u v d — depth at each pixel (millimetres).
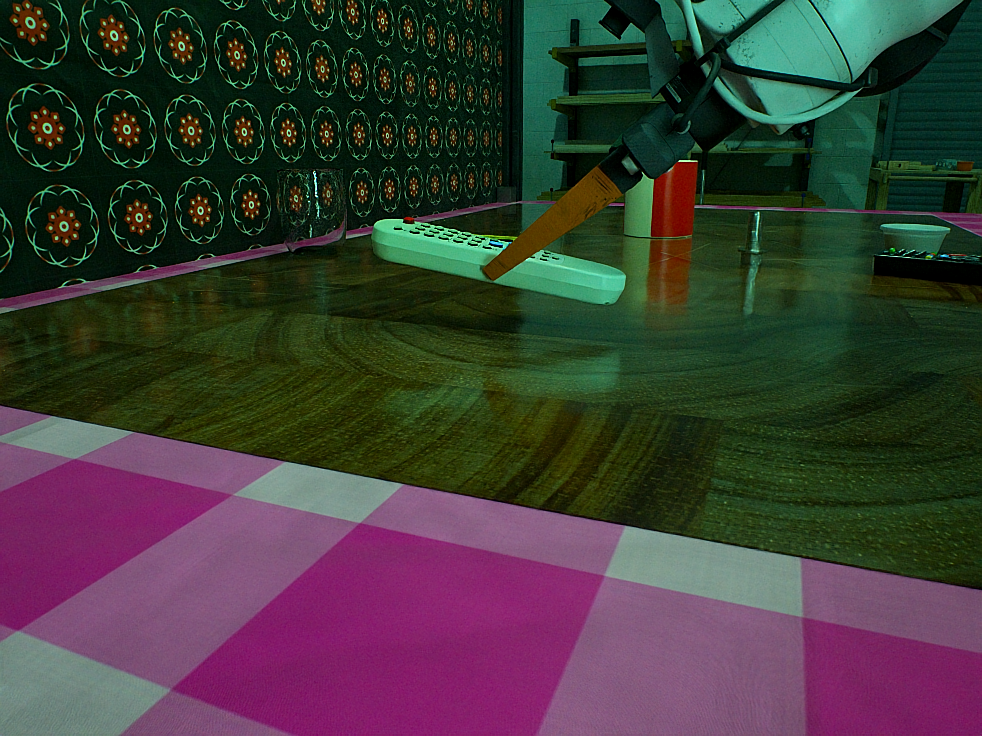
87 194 679
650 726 152
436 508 247
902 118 5551
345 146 1078
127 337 475
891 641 177
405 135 1246
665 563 213
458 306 561
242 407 343
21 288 628
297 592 200
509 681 166
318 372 396
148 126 737
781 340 456
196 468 279
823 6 354
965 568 206
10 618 188
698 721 153
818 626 183
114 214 711
